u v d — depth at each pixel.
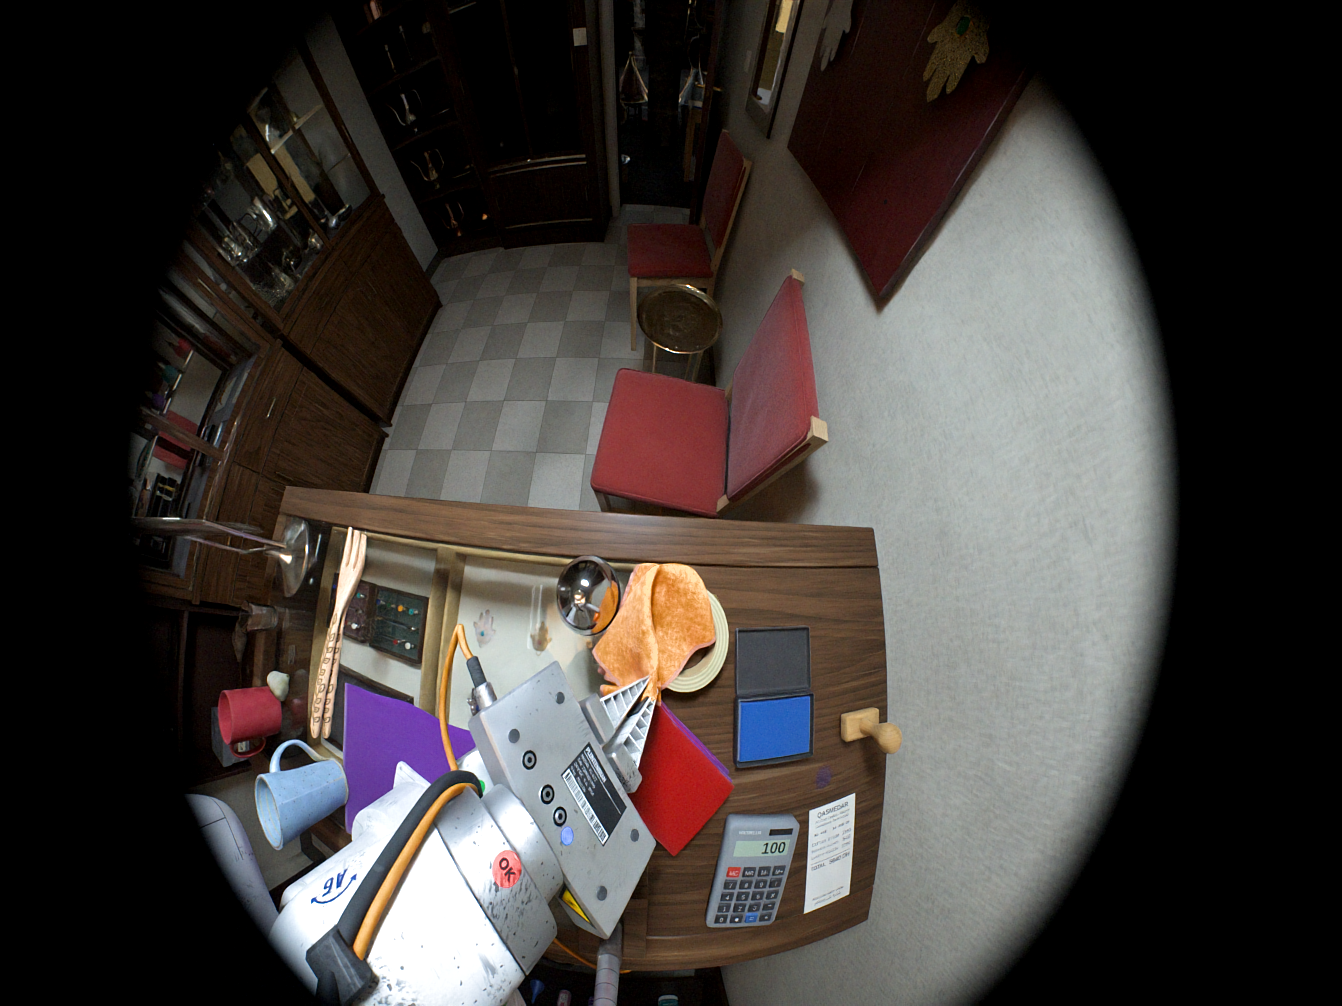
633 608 0.259
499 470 1.335
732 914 0.197
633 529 0.339
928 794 0.185
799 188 0.501
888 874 0.191
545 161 1.363
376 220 0.944
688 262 1.149
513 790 0.094
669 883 0.220
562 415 1.437
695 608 0.286
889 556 0.320
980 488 0.189
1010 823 0.086
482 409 1.438
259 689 0.194
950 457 0.227
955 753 0.169
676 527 0.342
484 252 1.911
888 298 0.304
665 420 0.896
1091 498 0.077
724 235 0.999
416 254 1.601
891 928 0.148
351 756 0.225
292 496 0.326
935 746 0.196
